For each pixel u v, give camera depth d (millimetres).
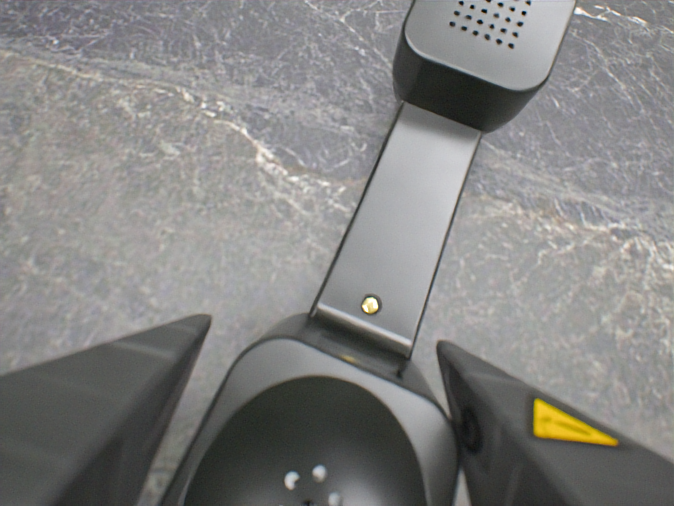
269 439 78
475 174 168
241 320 131
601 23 225
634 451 61
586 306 147
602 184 173
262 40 188
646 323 147
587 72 205
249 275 138
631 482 53
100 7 186
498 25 126
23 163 147
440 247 132
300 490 76
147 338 76
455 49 126
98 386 57
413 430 78
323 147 165
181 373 79
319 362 83
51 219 138
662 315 149
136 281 132
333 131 169
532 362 136
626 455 60
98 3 187
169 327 84
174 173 152
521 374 133
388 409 80
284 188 154
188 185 150
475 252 152
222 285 135
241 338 128
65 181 145
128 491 58
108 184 147
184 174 152
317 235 147
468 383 81
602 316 146
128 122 160
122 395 55
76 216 140
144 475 64
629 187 174
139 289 131
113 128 158
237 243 142
